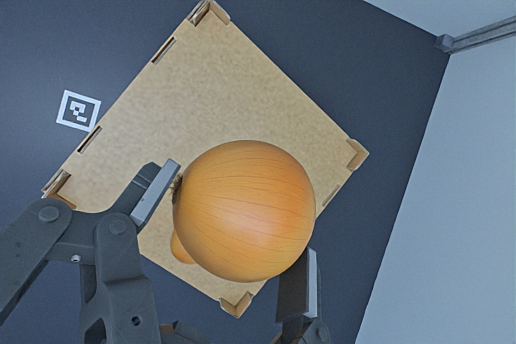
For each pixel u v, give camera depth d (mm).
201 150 475
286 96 495
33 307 606
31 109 553
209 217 117
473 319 539
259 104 486
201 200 120
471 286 557
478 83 654
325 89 686
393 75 722
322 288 766
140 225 102
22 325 606
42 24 537
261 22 629
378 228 779
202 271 506
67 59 555
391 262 765
